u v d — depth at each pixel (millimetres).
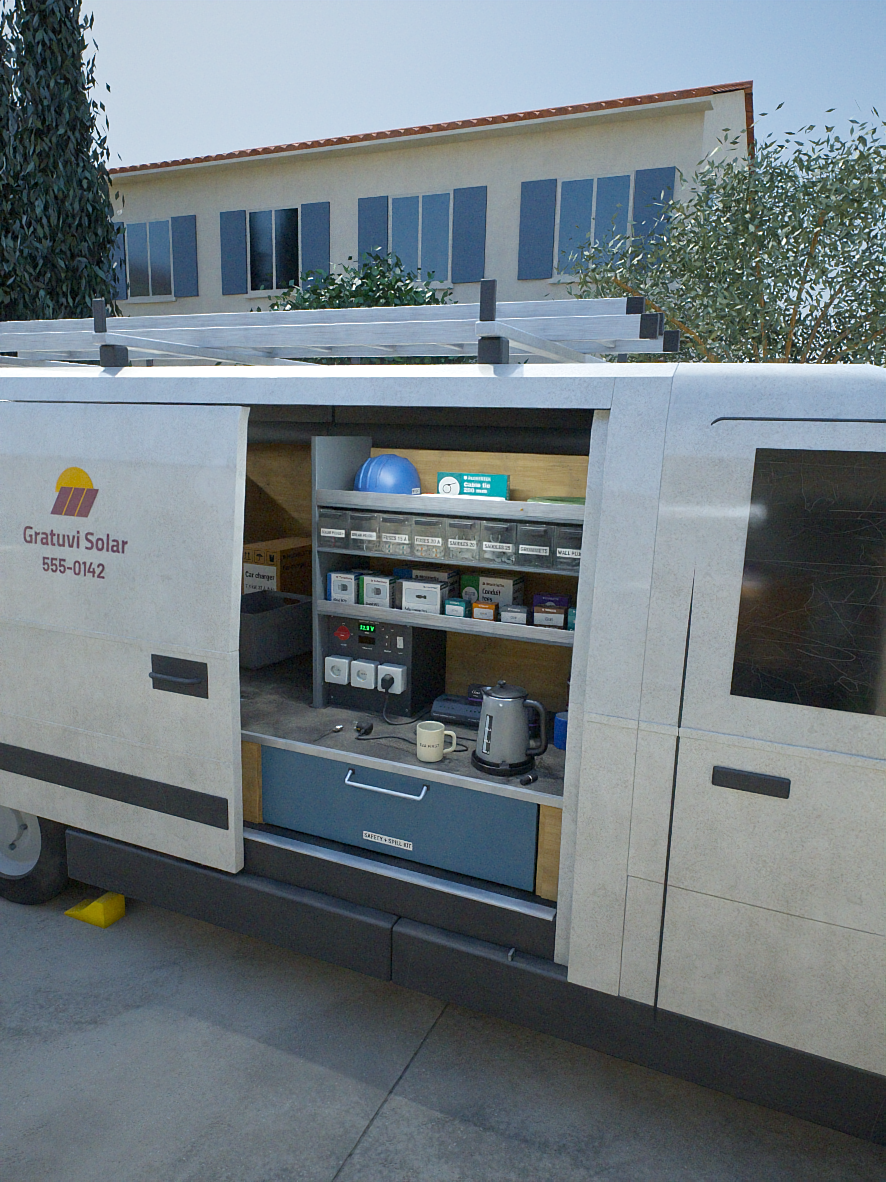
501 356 2072
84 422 2483
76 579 2543
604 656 1889
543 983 2086
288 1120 2148
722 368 1810
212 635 2345
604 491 1862
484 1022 2519
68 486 2527
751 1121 2184
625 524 1848
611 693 1889
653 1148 2093
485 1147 2082
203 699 2394
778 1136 2140
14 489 2624
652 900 1931
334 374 2177
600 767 1925
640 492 1829
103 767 2615
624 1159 2059
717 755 1808
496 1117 2174
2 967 2716
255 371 2300
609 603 1875
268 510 4465
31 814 2960
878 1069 1784
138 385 2422
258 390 2248
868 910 1736
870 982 1759
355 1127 2132
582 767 1944
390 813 2344
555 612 2388
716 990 1904
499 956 2140
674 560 1810
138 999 2581
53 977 2673
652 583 1833
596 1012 2038
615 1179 2004
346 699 2763
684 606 1809
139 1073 2290
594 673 1901
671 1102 2238
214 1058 2350
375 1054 2380
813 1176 2028
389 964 2282
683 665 1819
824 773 1723
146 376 2421
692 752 1830
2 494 2648
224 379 2302
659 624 1833
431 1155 2056
